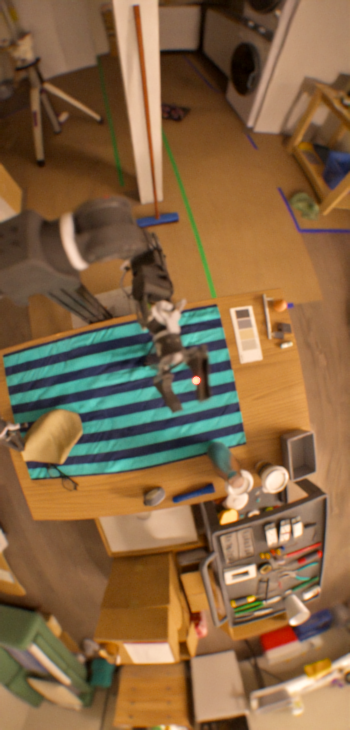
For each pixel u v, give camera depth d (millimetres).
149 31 340
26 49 556
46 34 924
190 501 764
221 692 863
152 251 518
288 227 1570
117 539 1334
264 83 1052
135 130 892
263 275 1554
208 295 1547
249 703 777
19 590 1395
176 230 1565
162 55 1698
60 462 758
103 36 1370
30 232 299
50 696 724
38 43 1024
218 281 1551
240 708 631
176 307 460
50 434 763
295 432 753
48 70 1535
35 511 760
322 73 784
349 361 1534
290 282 1553
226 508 985
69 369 779
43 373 778
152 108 763
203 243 1561
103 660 1350
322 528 659
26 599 1445
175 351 463
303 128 1249
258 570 641
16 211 1511
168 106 1594
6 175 1308
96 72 1674
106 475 767
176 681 1117
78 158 1596
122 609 857
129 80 578
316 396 1525
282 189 1585
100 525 1334
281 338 760
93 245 328
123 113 1623
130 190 1579
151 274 507
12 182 1413
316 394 1525
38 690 742
